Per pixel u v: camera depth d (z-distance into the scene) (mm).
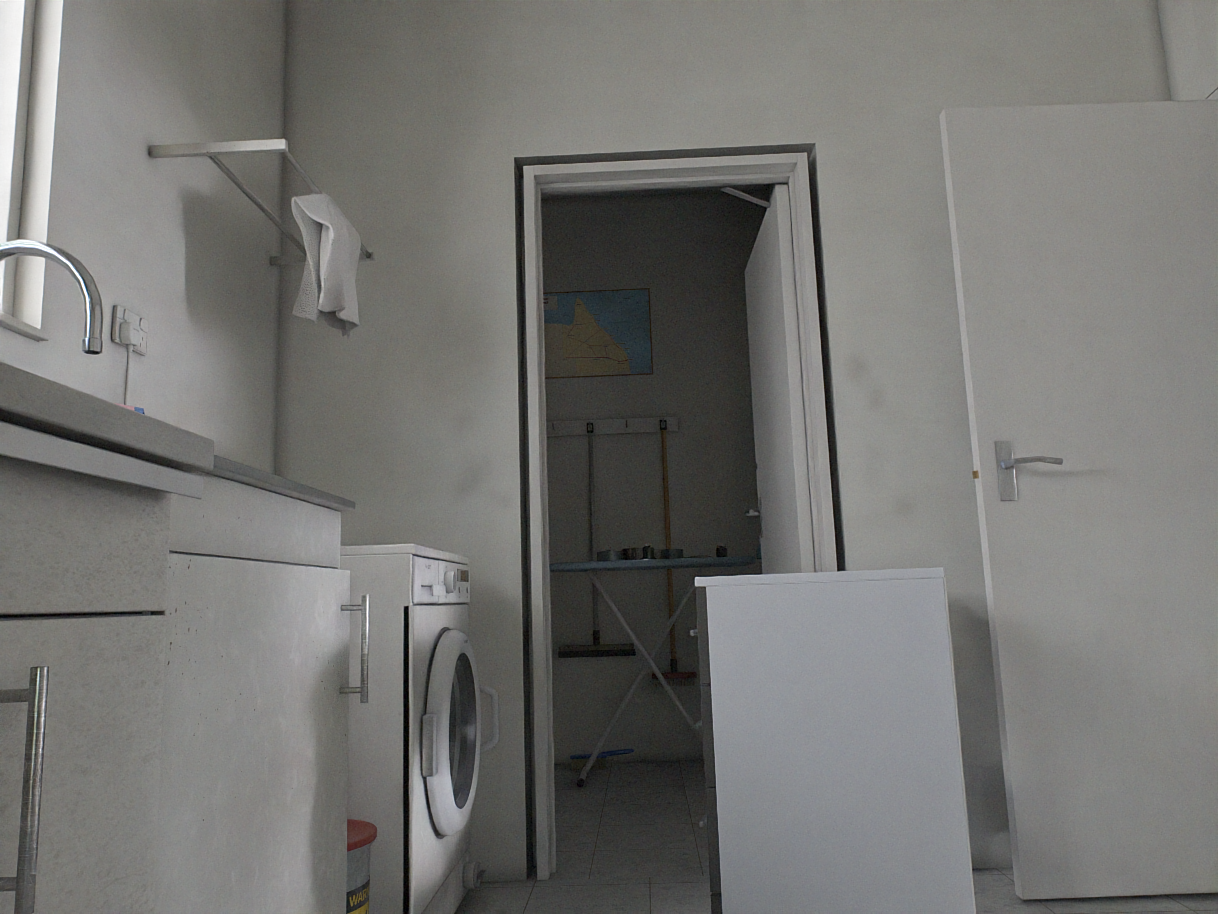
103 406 758
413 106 2806
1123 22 2772
